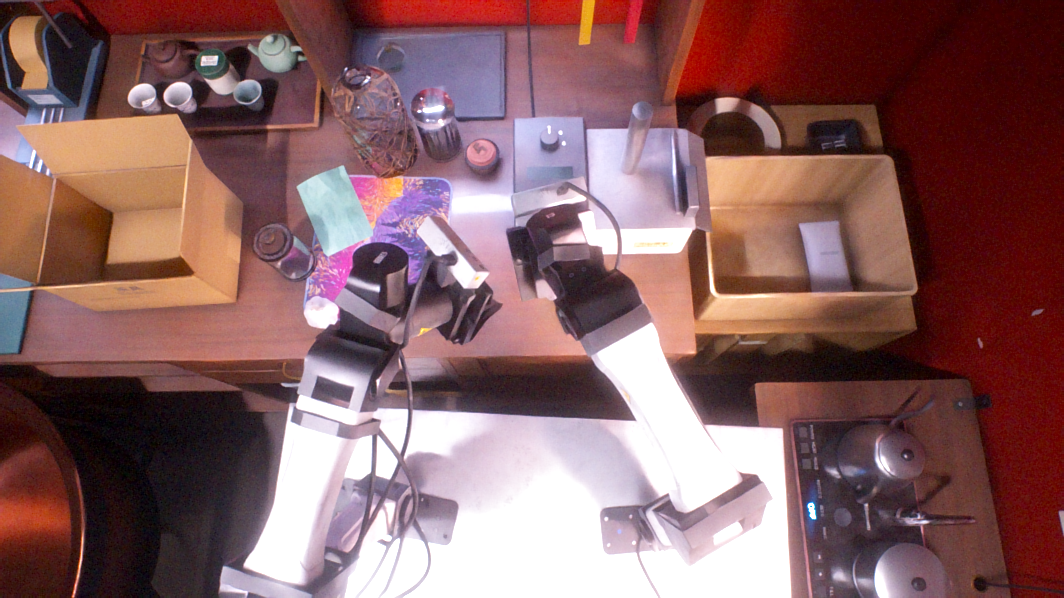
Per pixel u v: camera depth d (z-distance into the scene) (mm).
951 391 1300
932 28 1368
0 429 1503
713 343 1874
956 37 1337
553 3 1290
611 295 661
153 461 1972
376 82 1046
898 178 1573
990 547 1215
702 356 1989
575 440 1089
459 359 1225
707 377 2036
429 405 1929
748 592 1019
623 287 663
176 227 1216
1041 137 1111
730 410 1517
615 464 1077
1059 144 1072
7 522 1585
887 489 1169
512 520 1053
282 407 1930
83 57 1277
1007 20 1187
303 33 1067
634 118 946
